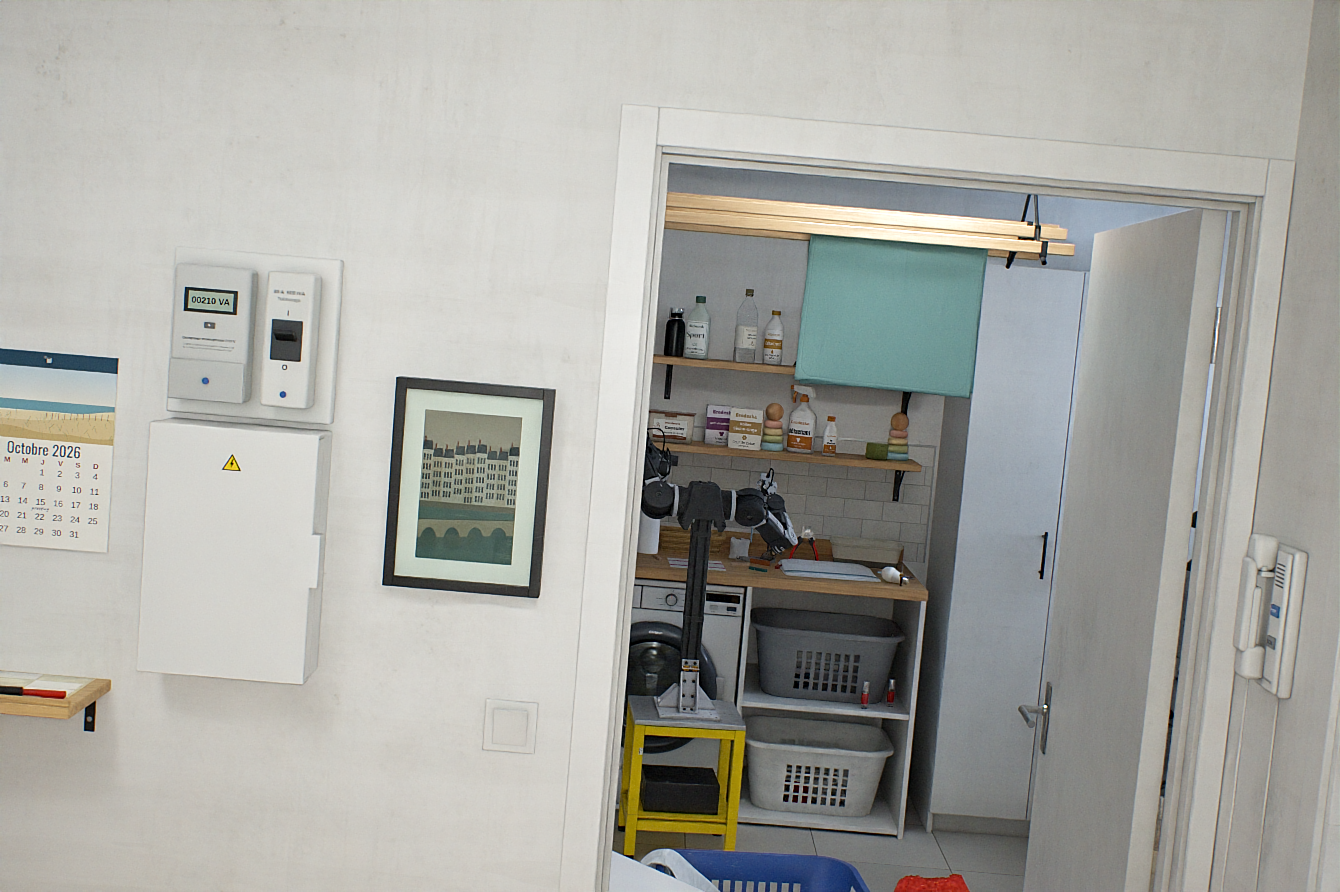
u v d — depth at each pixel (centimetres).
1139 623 266.7
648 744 558.9
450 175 240.0
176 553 235.3
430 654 246.8
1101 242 330.0
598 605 244.7
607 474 242.8
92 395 243.0
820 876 458.1
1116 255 313.4
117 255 241.4
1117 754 273.9
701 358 591.2
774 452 592.0
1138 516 274.5
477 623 246.3
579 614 246.0
